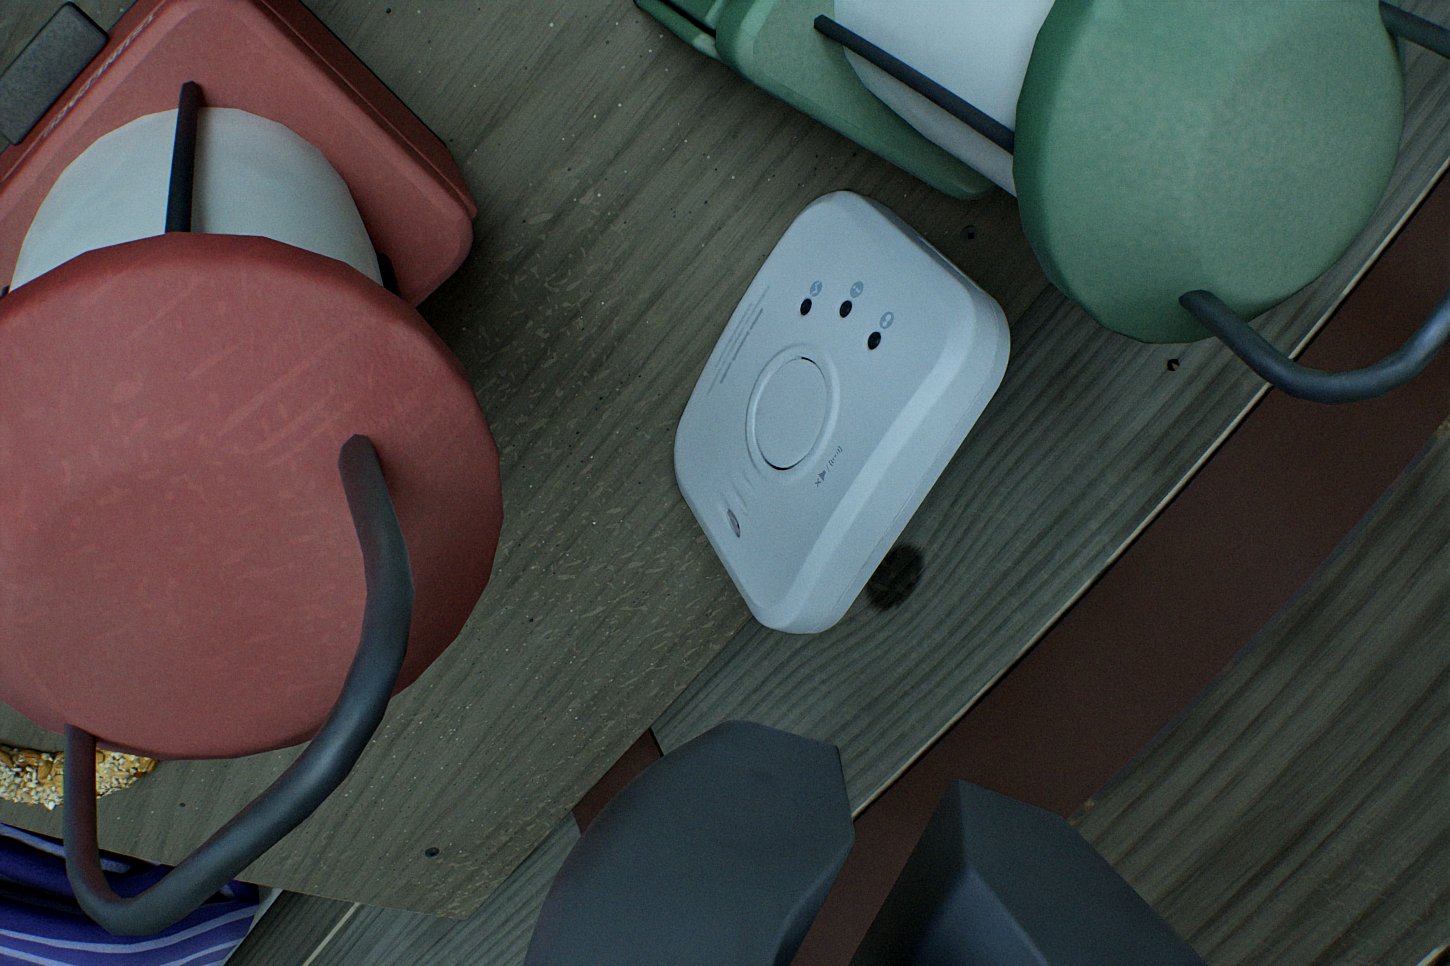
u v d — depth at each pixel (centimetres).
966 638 41.1
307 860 47.1
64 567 13.8
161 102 20.6
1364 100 17.6
